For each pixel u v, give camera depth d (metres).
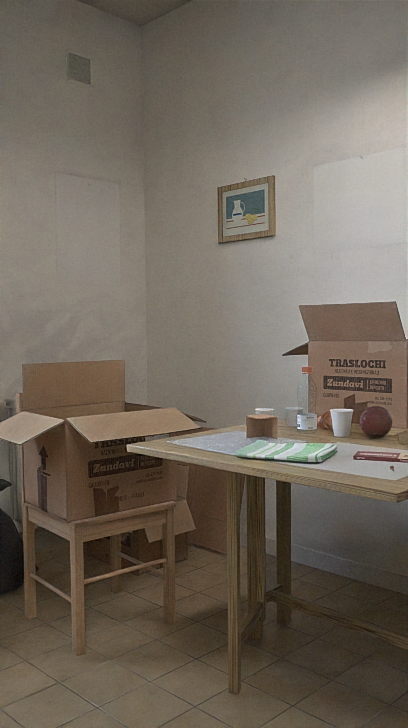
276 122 3.131
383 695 1.996
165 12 3.617
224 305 3.415
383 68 2.732
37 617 2.568
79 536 2.247
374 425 2.038
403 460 1.697
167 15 3.625
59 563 3.165
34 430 2.211
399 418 2.275
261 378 3.260
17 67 3.247
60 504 2.270
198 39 3.467
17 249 3.273
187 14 3.517
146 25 3.749
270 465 1.688
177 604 2.676
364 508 2.881
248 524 2.360
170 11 3.606
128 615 2.577
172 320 3.697
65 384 2.587
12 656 2.261
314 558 3.066
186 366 3.633
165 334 3.743
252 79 3.223
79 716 1.904
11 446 3.216
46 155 3.372
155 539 2.964
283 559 2.466
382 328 2.282
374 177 2.782
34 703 1.974
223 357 3.435
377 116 2.760
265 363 3.239
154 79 3.720
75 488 2.246
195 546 3.391
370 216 2.802
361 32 2.797
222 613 2.586
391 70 2.708
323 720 1.872
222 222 3.381
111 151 3.654
